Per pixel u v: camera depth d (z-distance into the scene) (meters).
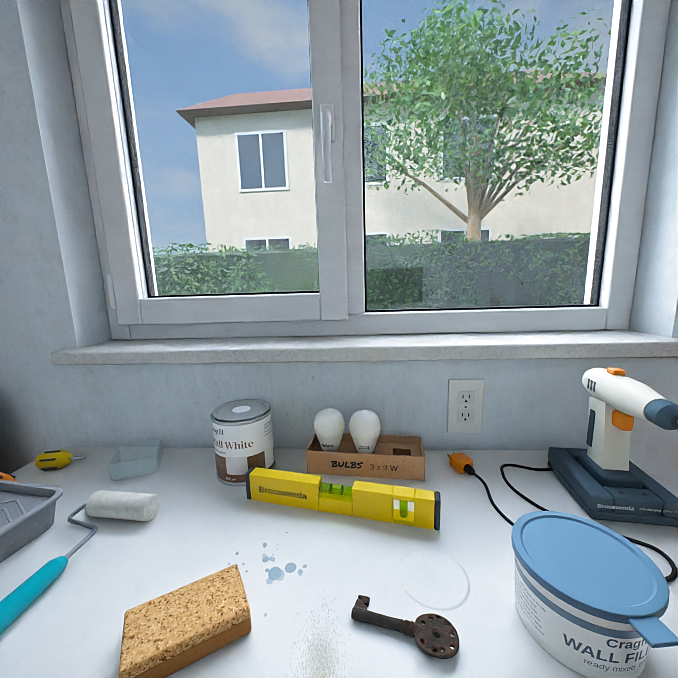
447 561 0.399
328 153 0.620
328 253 0.701
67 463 0.636
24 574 0.400
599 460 0.497
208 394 0.702
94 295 0.752
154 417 0.721
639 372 0.626
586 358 0.594
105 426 0.734
